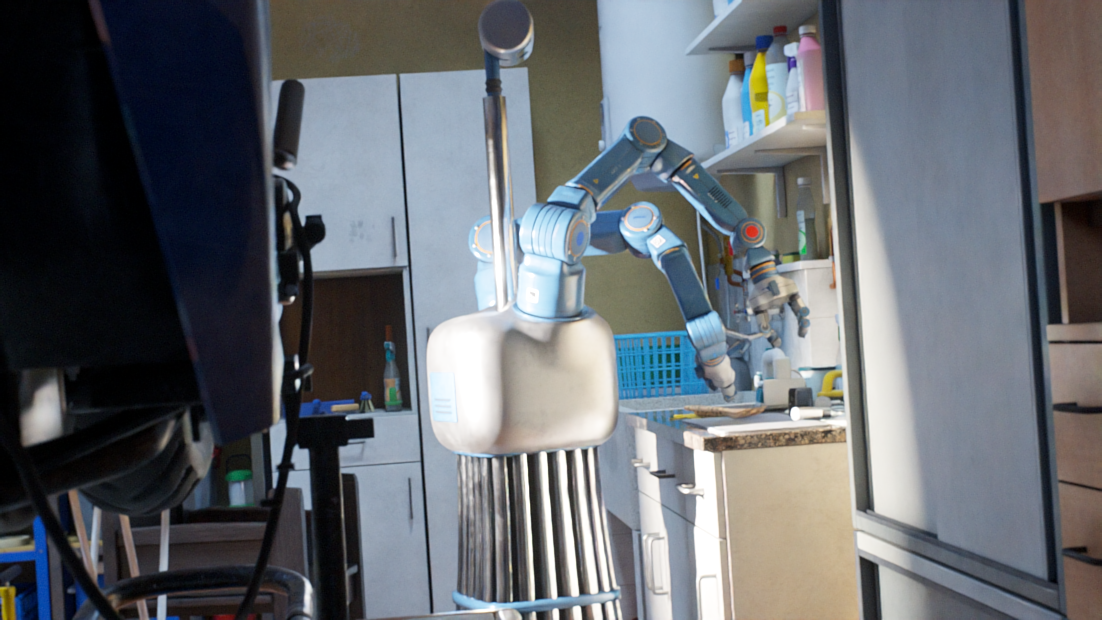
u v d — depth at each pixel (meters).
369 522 5.851
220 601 4.866
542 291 3.532
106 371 0.933
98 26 0.734
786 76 4.458
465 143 5.904
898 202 2.711
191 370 0.931
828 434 3.397
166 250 0.791
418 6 6.380
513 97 5.922
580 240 3.537
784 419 3.692
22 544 5.817
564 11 6.427
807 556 3.393
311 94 5.862
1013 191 2.160
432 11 6.384
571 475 3.605
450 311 5.889
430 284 5.884
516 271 3.695
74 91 0.798
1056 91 1.967
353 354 6.300
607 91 5.536
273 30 6.332
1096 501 1.928
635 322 6.428
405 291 5.897
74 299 0.845
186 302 0.808
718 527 3.380
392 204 5.878
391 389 5.928
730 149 4.662
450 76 5.904
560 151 6.416
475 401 3.513
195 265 0.807
